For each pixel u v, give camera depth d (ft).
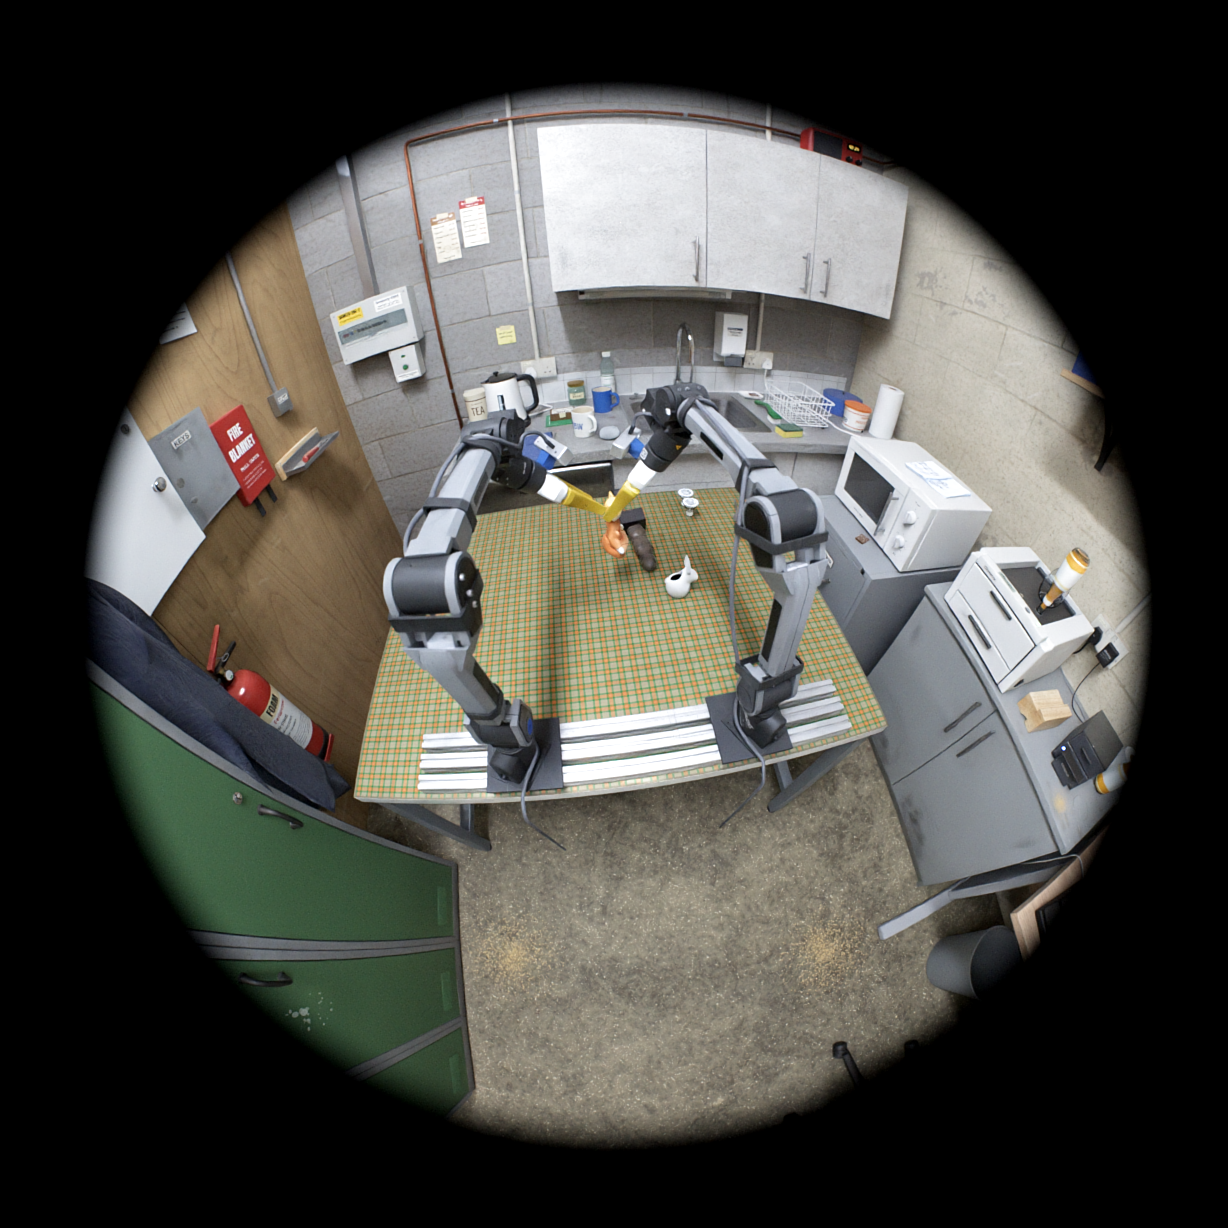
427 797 2.109
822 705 2.300
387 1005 1.688
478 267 3.552
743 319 4.216
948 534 3.091
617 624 2.952
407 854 2.893
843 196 2.334
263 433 2.886
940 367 3.310
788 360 4.993
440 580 1.112
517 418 1.918
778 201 2.519
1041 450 2.268
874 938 2.920
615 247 3.006
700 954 3.165
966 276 2.248
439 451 5.544
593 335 4.568
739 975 2.944
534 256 3.577
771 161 2.126
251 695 2.288
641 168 2.275
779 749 2.117
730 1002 2.737
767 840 3.974
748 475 1.432
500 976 3.018
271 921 1.169
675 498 4.031
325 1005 1.184
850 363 4.976
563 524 3.810
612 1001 2.849
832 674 2.551
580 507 2.313
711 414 1.662
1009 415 2.547
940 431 3.716
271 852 1.399
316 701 3.754
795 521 1.332
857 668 2.563
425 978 2.317
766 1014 2.572
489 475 1.536
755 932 3.262
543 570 3.384
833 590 4.223
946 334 2.975
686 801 4.397
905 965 2.576
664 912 3.530
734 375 5.164
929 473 3.189
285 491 3.392
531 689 2.616
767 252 3.048
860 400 4.737
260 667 2.891
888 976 2.547
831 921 3.188
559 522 3.837
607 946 3.293
